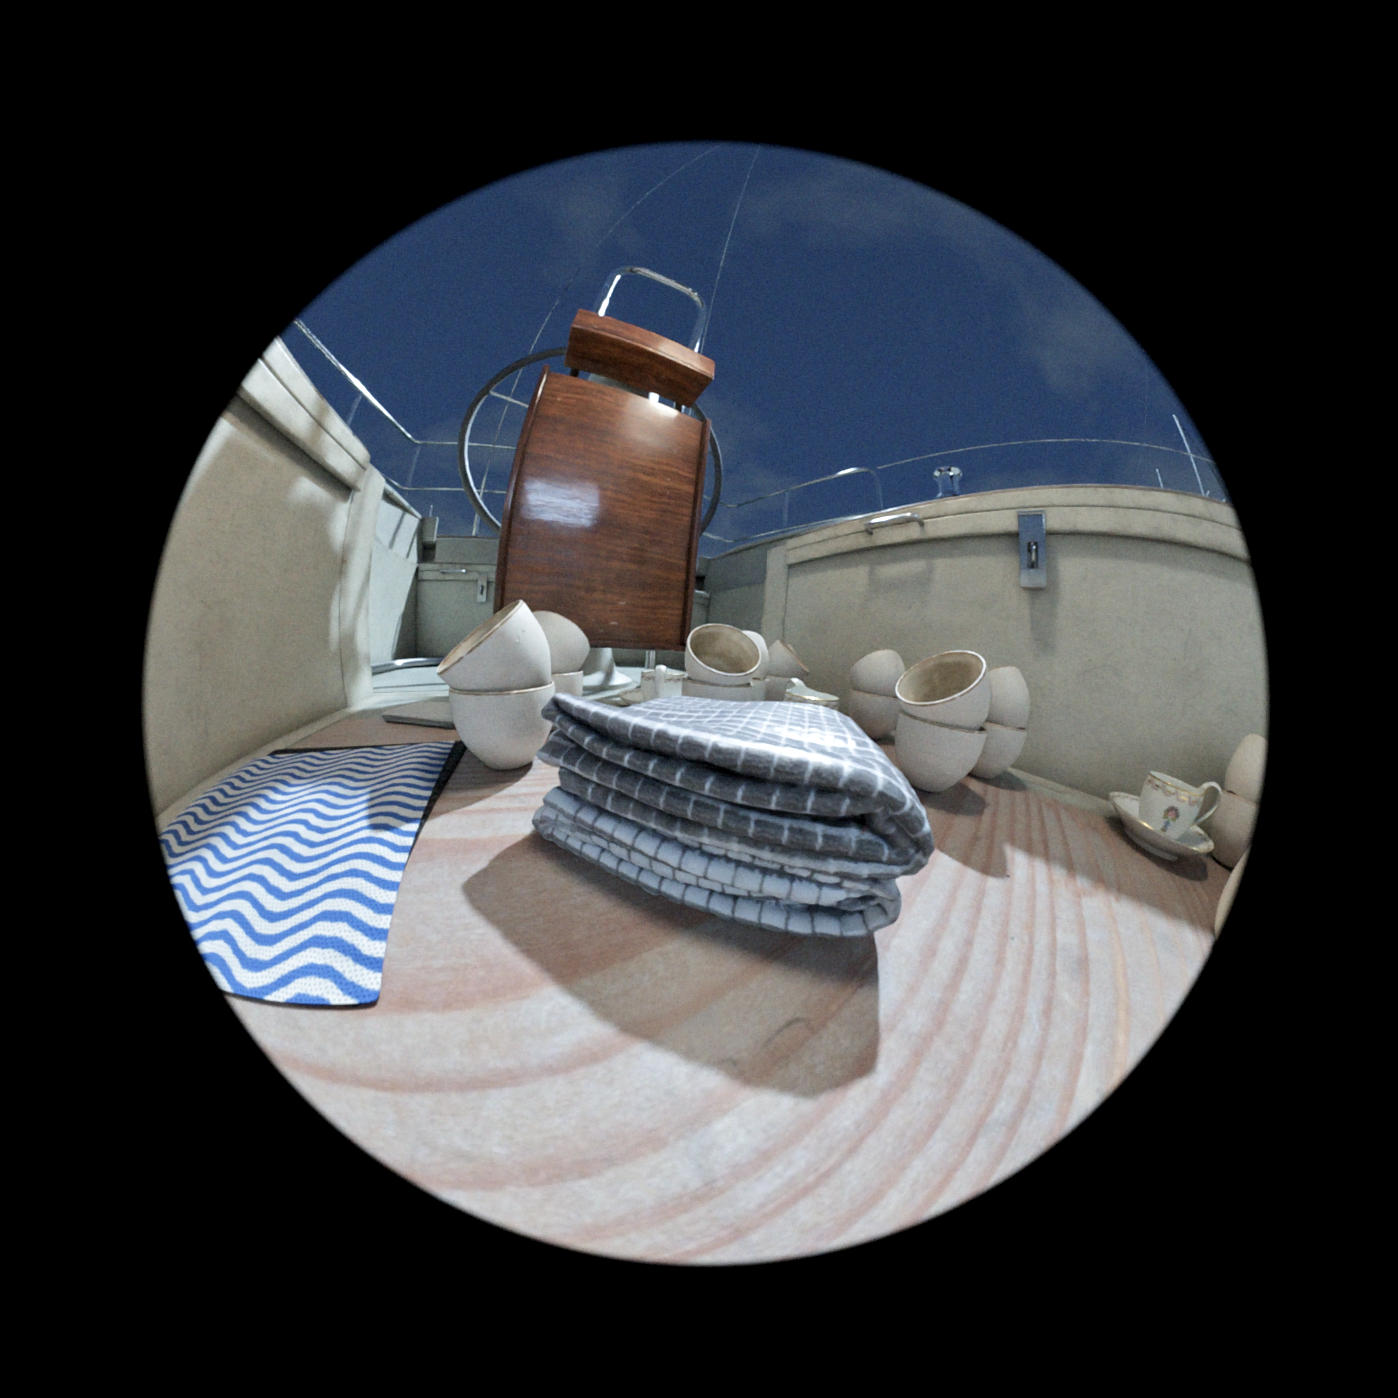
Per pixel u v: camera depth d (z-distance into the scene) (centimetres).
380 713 24.3
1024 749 24.8
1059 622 19.8
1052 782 20.5
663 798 9.3
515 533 34.3
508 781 16.8
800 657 62.3
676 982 6.4
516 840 11.6
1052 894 6.9
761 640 37.5
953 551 31.4
